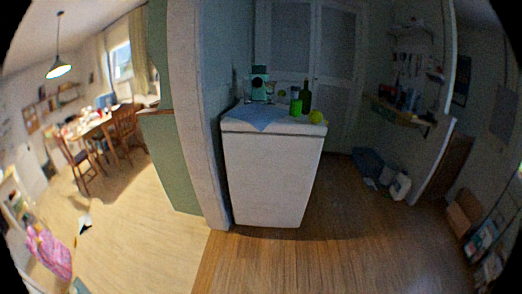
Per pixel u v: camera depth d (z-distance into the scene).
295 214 0.988
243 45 1.329
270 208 0.971
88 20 0.698
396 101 1.157
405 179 1.134
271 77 1.700
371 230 0.996
